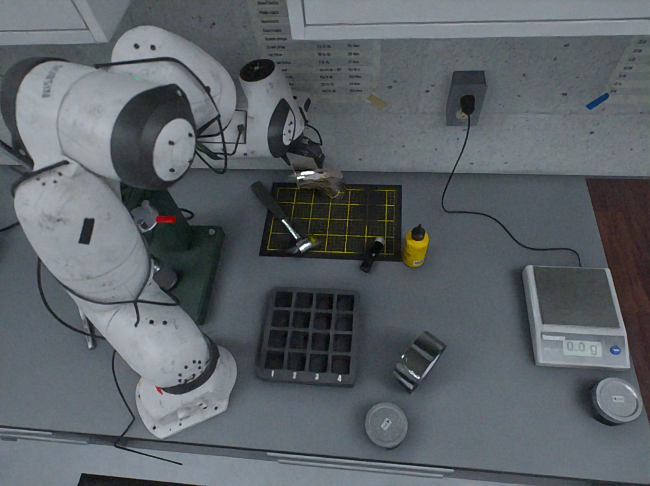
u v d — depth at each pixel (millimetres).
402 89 1009
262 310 1059
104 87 448
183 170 491
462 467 859
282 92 843
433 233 1131
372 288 1066
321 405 937
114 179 521
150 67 500
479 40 890
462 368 953
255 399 954
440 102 1030
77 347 1048
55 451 1799
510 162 1178
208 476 1708
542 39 876
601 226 1102
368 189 1216
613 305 943
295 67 981
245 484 1683
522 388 923
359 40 911
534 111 1028
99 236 488
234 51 963
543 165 1176
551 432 877
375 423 865
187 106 484
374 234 1140
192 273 1074
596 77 938
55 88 447
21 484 1745
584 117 1030
